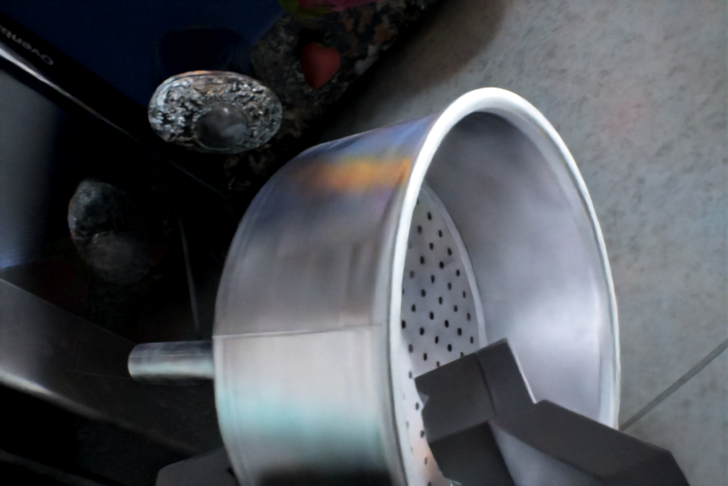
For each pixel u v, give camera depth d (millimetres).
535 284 142
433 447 88
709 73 293
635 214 290
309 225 90
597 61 344
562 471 76
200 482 99
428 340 135
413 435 127
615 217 297
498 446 88
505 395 89
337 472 82
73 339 228
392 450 76
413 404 128
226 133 344
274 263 91
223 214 390
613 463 70
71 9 379
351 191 90
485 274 148
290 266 89
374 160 92
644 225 285
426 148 85
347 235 85
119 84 416
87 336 234
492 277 147
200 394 261
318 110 469
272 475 89
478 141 122
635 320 269
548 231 136
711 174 272
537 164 126
